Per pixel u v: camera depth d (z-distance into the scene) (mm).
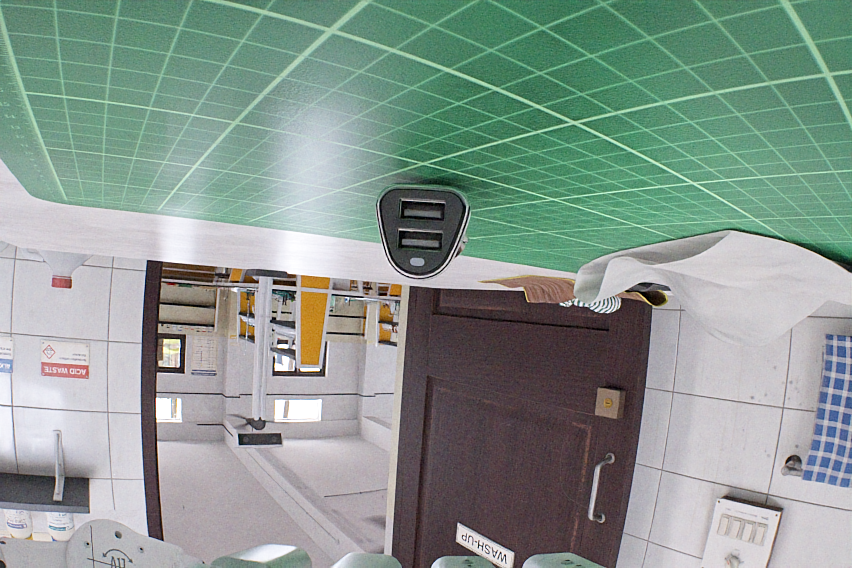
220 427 9004
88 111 93
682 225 182
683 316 1183
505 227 231
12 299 1072
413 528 1731
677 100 76
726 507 979
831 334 807
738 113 76
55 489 1037
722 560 956
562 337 1284
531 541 1296
